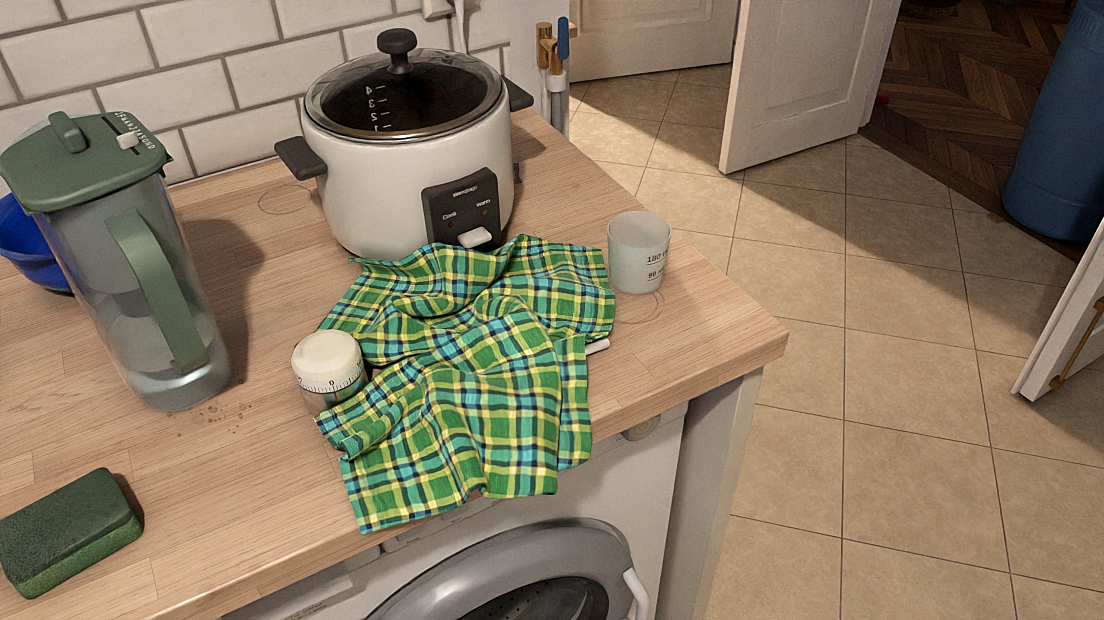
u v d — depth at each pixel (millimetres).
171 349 634
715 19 3181
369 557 812
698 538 1098
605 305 824
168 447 708
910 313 2158
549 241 917
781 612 1527
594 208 975
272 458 698
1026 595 1539
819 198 2576
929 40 3493
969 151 2784
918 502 1706
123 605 595
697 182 2657
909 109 3018
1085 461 1776
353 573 824
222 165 1050
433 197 793
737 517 1689
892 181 2646
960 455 1797
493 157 836
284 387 761
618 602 1091
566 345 747
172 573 615
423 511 657
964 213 2503
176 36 929
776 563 1606
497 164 848
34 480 683
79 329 828
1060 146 2233
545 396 699
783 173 2691
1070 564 1586
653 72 3281
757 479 1761
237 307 850
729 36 3246
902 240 2402
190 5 917
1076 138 2188
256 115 1034
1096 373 1978
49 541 600
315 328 823
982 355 2033
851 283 2256
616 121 2976
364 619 902
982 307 2170
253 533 641
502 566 900
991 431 1848
